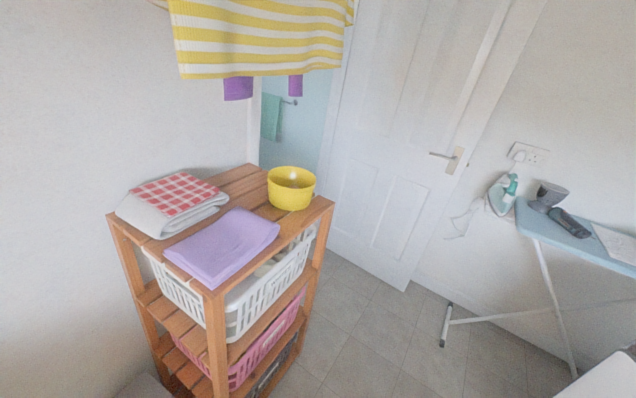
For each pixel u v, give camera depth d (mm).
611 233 1152
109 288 778
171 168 792
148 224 604
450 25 1162
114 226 665
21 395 689
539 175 1321
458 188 1549
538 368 1516
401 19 1250
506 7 1043
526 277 1534
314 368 1328
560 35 1106
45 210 577
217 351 607
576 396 781
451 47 1181
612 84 1080
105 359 867
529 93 1226
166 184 703
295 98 1912
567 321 1506
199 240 609
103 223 690
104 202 672
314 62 433
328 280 1826
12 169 509
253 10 301
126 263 734
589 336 1474
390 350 1470
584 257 1001
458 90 1225
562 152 1242
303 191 769
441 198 1445
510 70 1095
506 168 1385
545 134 1250
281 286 856
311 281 1068
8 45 445
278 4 323
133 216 622
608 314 1387
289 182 901
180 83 713
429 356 1475
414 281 1942
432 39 1207
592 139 1172
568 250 1018
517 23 1033
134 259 750
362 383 1304
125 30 569
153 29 611
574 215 1259
